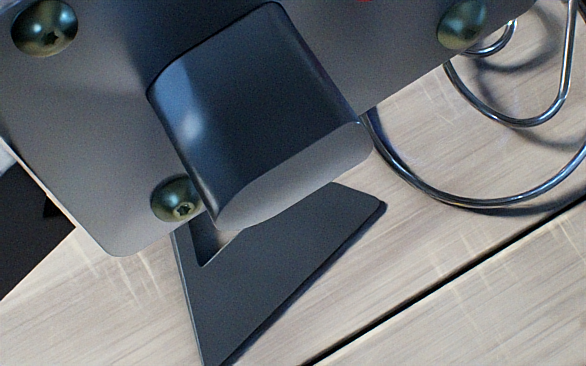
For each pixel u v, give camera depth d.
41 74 0.094
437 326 0.380
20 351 0.351
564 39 0.395
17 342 0.352
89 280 0.360
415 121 0.392
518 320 0.387
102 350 0.357
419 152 0.390
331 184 0.377
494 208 0.392
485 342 0.383
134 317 0.360
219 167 0.090
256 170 0.088
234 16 0.097
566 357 0.388
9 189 0.098
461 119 0.396
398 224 0.384
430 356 0.378
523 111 0.401
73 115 0.097
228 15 0.097
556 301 0.391
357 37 0.104
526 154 0.398
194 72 0.096
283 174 0.088
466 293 0.385
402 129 0.391
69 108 0.097
